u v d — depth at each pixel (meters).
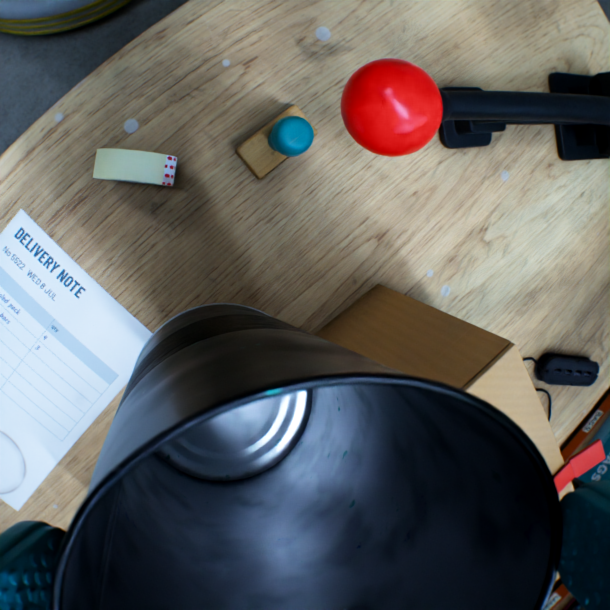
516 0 0.404
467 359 0.270
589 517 0.079
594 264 0.498
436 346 0.298
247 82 0.351
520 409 0.267
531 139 0.438
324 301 0.406
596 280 0.504
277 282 0.391
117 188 0.339
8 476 0.351
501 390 0.259
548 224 0.464
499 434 0.090
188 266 0.367
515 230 0.452
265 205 0.376
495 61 0.410
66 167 0.324
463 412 0.099
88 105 0.319
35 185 0.319
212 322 0.176
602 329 0.524
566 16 0.426
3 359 0.334
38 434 0.354
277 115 0.363
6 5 0.723
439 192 0.418
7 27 0.801
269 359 0.095
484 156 0.425
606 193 0.485
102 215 0.340
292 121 0.307
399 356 0.312
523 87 0.425
